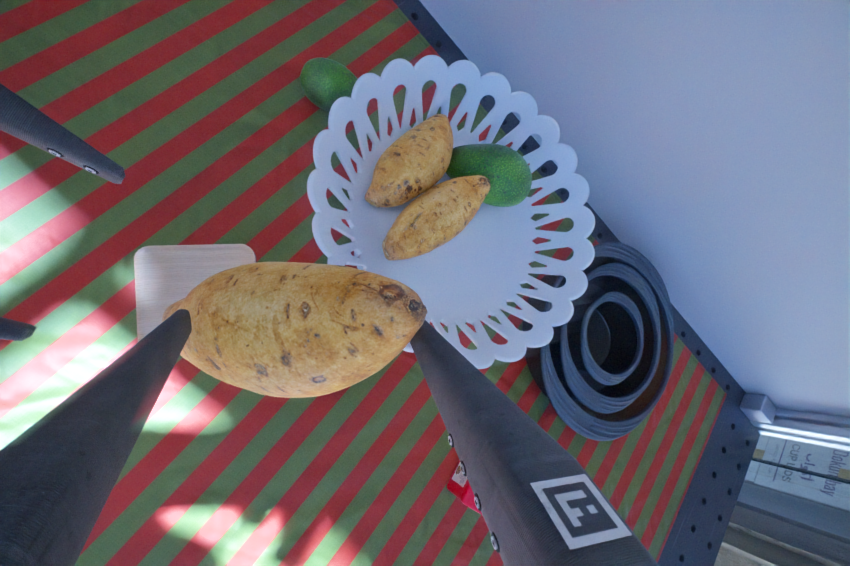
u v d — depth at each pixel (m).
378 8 0.538
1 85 0.092
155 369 0.098
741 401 0.736
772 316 0.581
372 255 0.342
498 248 0.400
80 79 0.393
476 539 0.491
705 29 0.388
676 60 0.422
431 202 0.317
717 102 0.427
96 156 0.104
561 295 0.367
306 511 0.420
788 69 0.371
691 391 0.681
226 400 0.405
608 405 0.525
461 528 0.485
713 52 0.397
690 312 0.679
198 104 0.432
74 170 0.381
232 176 0.436
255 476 0.406
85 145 0.102
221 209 0.427
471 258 0.386
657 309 0.588
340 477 0.438
